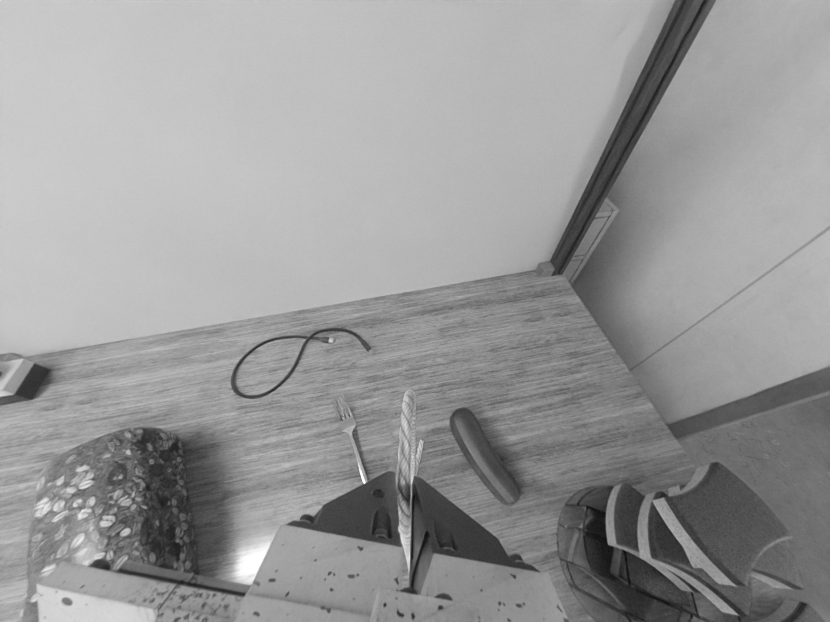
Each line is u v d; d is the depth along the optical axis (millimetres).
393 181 447
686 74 717
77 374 577
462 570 92
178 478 432
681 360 853
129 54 283
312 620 70
